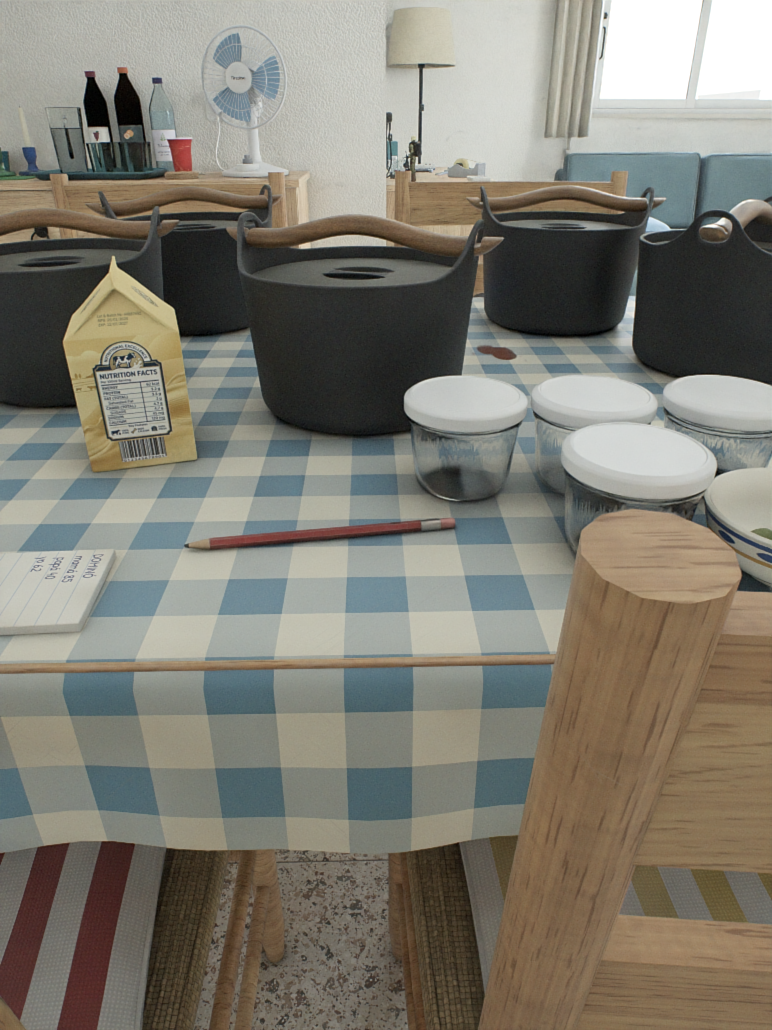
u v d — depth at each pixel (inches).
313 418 23.24
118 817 15.39
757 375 27.43
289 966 36.83
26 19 87.56
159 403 20.87
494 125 164.13
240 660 13.87
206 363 31.16
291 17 88.17
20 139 94.08
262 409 26.05
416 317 21.49
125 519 18.80
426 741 14.40
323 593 15.78
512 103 161.99
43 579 15.90
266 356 23.26
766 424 17.86
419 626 14.73
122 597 15.68
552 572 16.49
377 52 90.22
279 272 24.60
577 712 5.25
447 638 14.38
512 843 21.77
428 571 16.54
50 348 24.65
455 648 14.10
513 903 7.26
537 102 162.00
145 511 19.19
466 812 15.36
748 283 25.63
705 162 159.94
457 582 16.14
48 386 25.37
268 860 32.74
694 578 4.56
